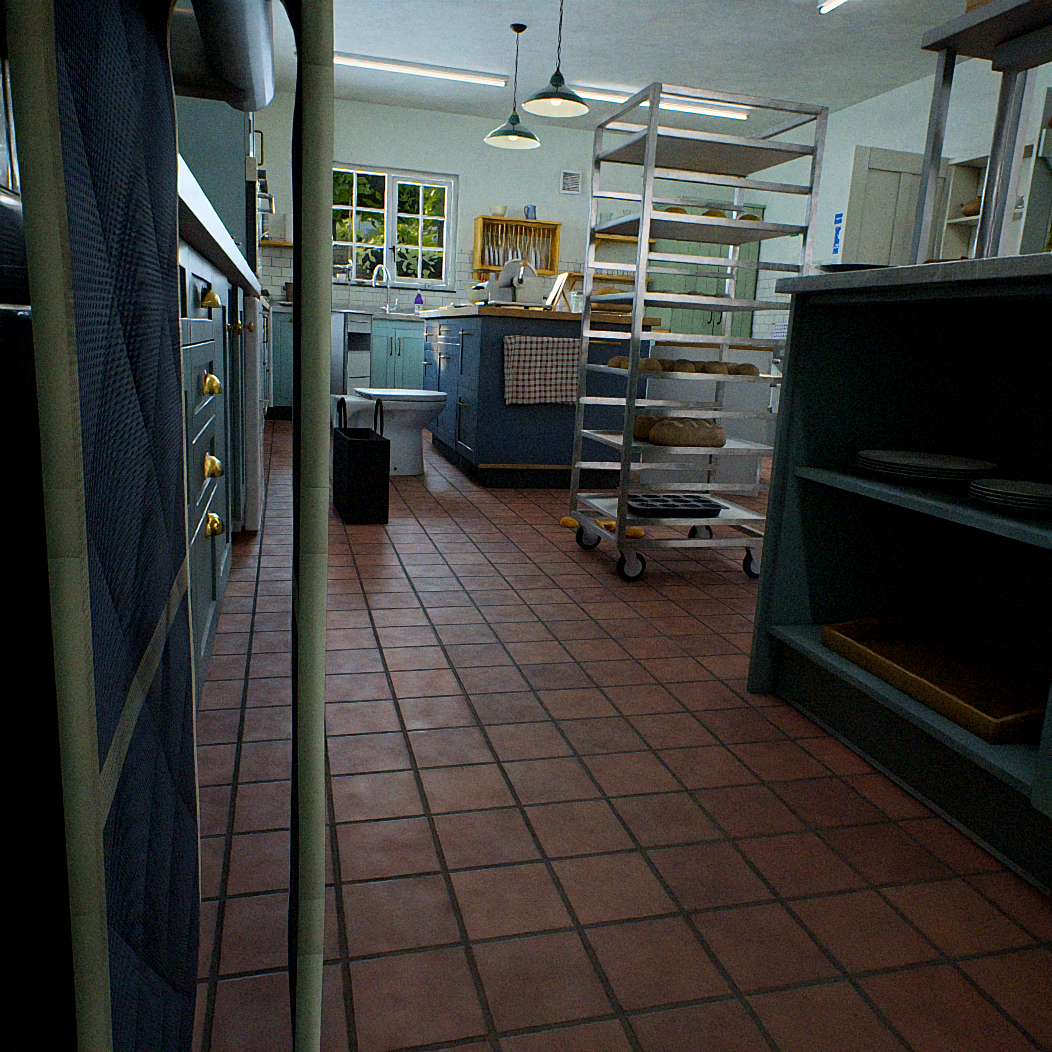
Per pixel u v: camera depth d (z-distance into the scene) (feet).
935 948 3.755
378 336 22.983
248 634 7.052
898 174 17.488
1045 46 5.177
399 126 23.842
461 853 4.239
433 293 25.012
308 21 0.467
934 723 4.732
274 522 11.087
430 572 9.175
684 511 9.700
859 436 6.126
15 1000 0.584
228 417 6.917
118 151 0.634
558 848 4.326
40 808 0.641
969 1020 3.359
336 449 12.037
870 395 6.081
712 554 10.684
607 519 12.447
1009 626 6.143
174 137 0.948
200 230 3.546
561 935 3.697
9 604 0.569
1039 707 4.578
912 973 3.594
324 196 0.486
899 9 15.313
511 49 18.521
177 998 1.010
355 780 4.867
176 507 0.980
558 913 3.837
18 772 0.588
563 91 14.330
